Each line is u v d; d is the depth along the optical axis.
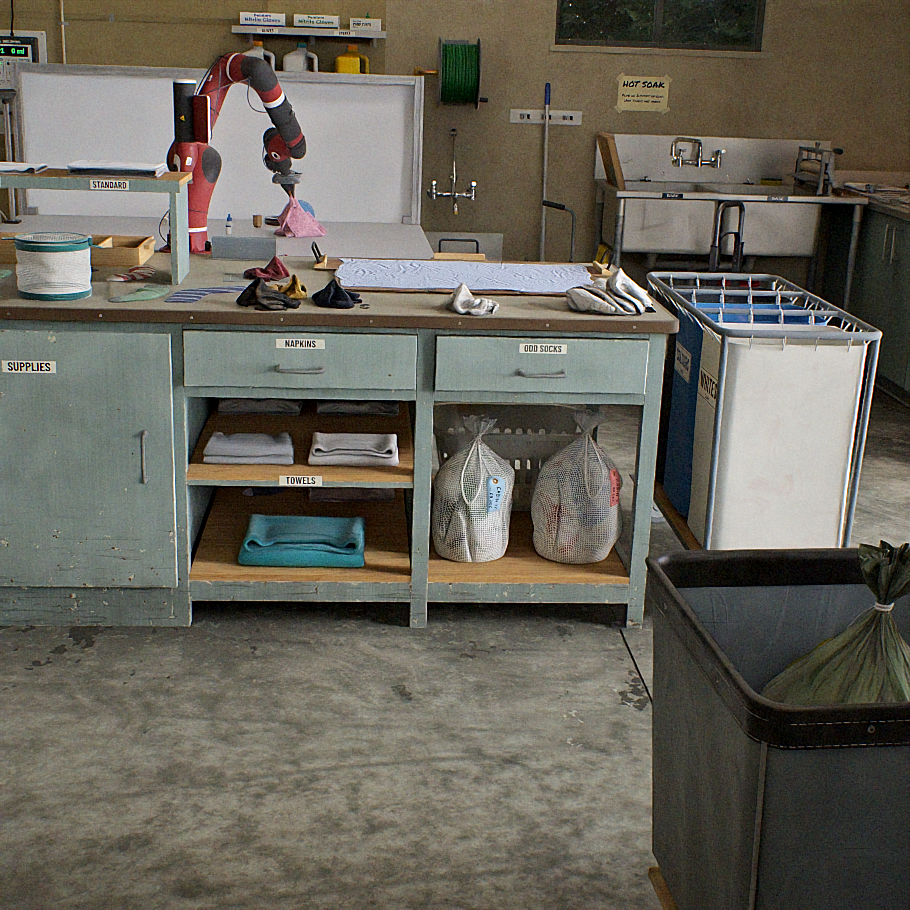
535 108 6.648
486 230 6.813
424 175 6.711
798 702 1.910
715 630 2.205
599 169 6.726
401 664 3.290
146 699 3.068
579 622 3.574
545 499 3.566
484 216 6.791
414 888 2.407
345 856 2.495
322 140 5.878
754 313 3.598
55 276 3.384
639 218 6.236
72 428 3.263
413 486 3.388
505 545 3.594
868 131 6.789
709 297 4.190
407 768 2.811
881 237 6.190
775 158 6.767
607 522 3.547
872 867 1.775
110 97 5.748
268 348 3.240
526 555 3.633
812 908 1.783
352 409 3.905
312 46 6.487
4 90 5.393
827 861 1.761
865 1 6.597
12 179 3.397
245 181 5.902
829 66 6.680
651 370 3.336
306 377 3.267
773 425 3.401
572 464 3.543
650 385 3.347
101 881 2.395
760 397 3.373
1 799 2.642
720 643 2.211
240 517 3.848
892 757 1.712
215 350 3.233
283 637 3.418
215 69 4.859
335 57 6.509
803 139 6.753
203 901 2.349
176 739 2.895
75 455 3.284
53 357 3.208
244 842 2.528
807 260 6.968
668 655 2.073
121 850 2.489
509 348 3.279
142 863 2.452
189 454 3.498
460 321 3.231
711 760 1.886
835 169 6.836
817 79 6.695
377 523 3.839
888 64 6.696
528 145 6.700
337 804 2.667
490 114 6.643
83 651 3.299
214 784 2.724
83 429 3.266
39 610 3.421
